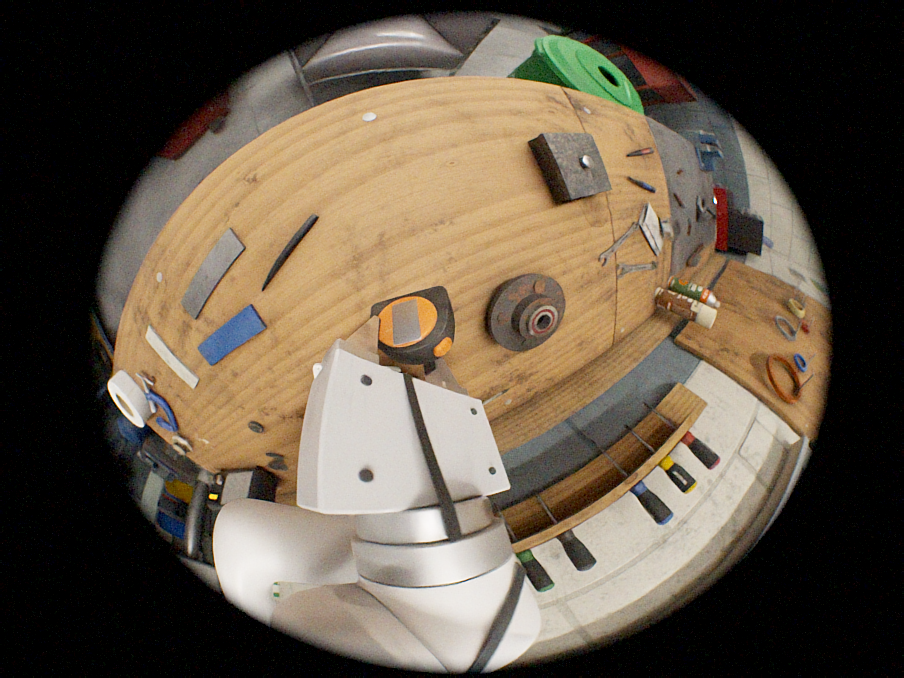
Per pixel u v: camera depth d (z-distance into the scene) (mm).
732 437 161
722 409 218
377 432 80
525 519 253
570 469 318
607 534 180
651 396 353
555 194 229
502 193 219
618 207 276
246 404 238
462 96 121
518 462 373
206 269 128
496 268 275
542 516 248
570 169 182
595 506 194
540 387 456
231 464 279
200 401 192
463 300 285
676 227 360
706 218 335
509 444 391
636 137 184
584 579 121
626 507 205
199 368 175
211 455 243
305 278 199
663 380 363
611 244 316
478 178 201
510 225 247
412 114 128
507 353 363
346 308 237
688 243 424
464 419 133
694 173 267
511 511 275
